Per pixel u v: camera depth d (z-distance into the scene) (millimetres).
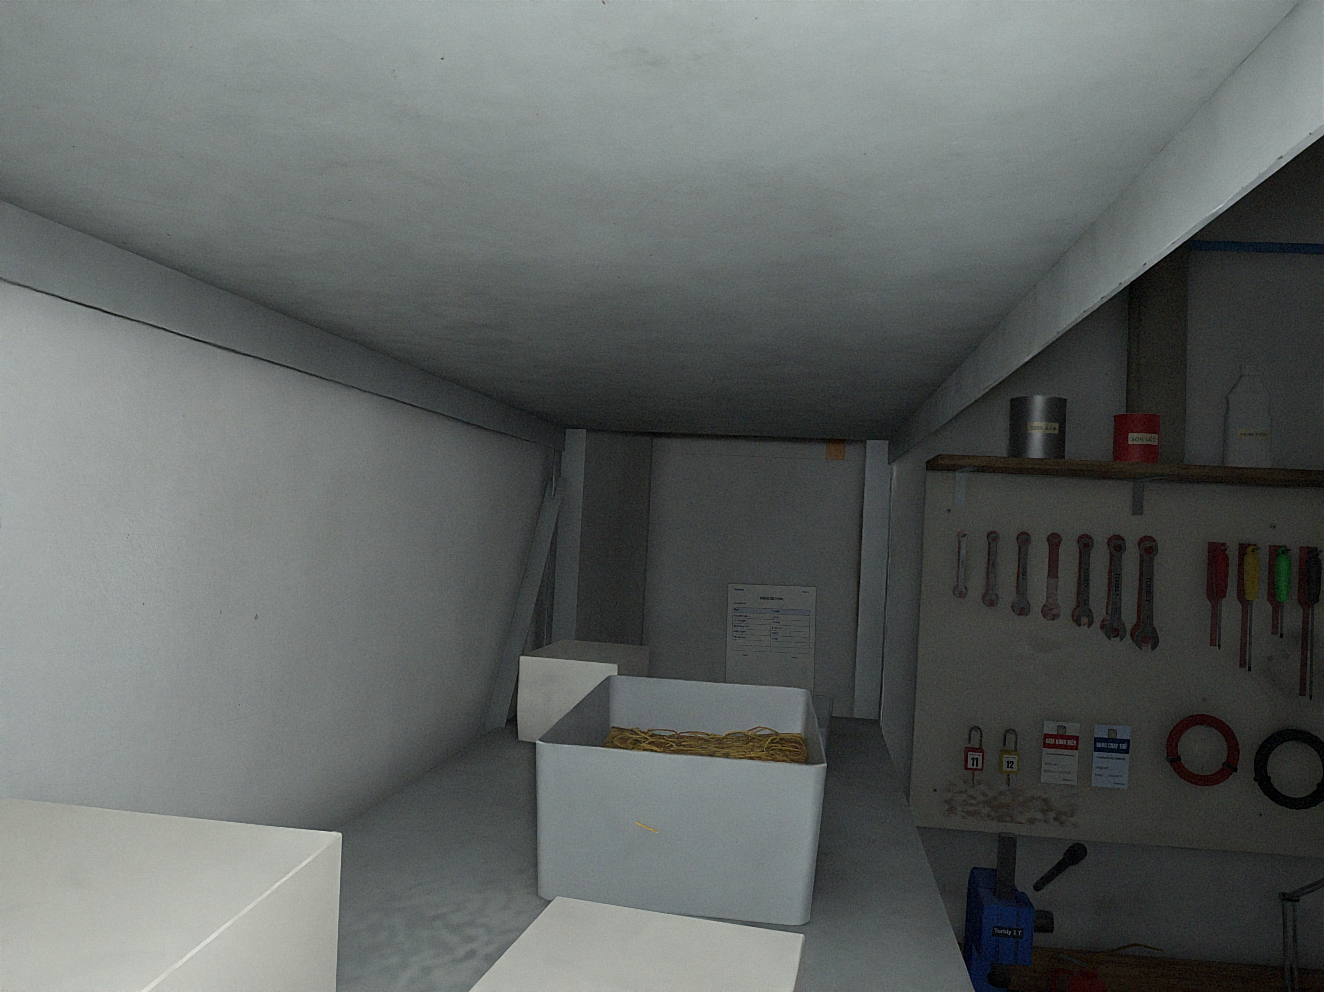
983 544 1885
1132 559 1838
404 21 213
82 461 431
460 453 918
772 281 432
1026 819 1851
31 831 307
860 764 928
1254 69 202
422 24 214
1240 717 1793
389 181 322
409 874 587
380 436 743
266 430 584
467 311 531
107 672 454
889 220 337
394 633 787
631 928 396
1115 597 1824
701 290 456
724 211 337
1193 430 1858
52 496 414
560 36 217
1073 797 1838
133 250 427
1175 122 242
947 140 264
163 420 487
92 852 293
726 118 258
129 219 378
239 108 265
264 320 543
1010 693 1865
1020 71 221
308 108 264
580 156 292
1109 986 1812
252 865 293
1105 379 1889
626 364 689
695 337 574
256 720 587
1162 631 1823
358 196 339
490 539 1018
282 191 337
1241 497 1809
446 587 898
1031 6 193
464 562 943
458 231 378
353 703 718
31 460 401
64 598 424
